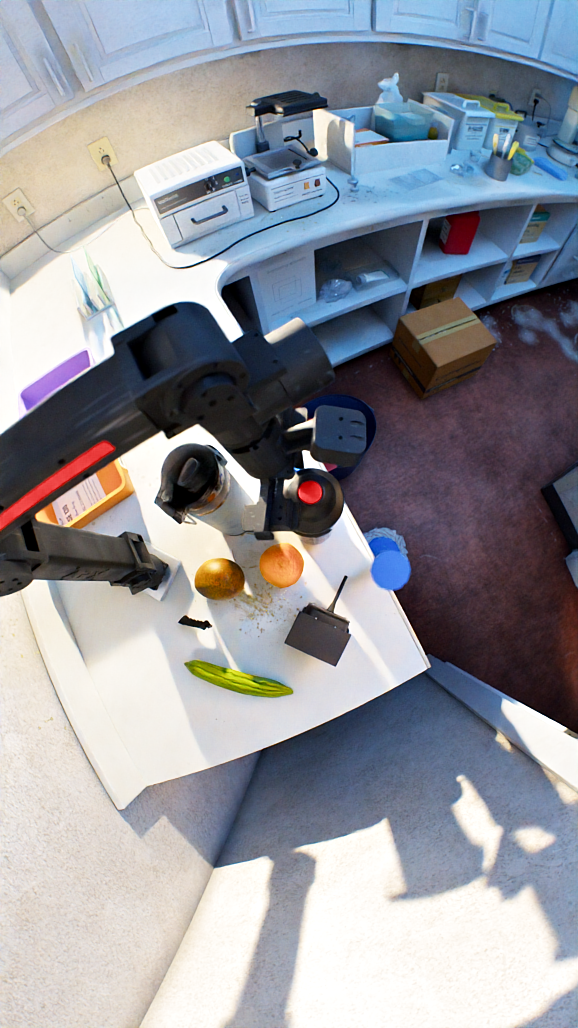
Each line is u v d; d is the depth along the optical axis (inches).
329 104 30.86
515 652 53.08
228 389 8.44
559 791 14.17
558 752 17.01
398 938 9.68
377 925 11.23
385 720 40.86
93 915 10.26
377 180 32.63
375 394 64.51
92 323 31.40
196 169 25.15
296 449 12.98
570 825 11.09
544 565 55.34
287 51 21.00
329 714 22.59
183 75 21.16
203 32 12.11
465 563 57.15
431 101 28.92
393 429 62.88
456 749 26.37
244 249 31.30
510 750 21.56
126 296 31.63
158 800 23.21
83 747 19.74
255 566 25.05
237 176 26.41
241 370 8.50
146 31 10.22
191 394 8.06
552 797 14.12
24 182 25.08
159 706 23.71
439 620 55.83
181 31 11.40
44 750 16.62
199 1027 5.07
